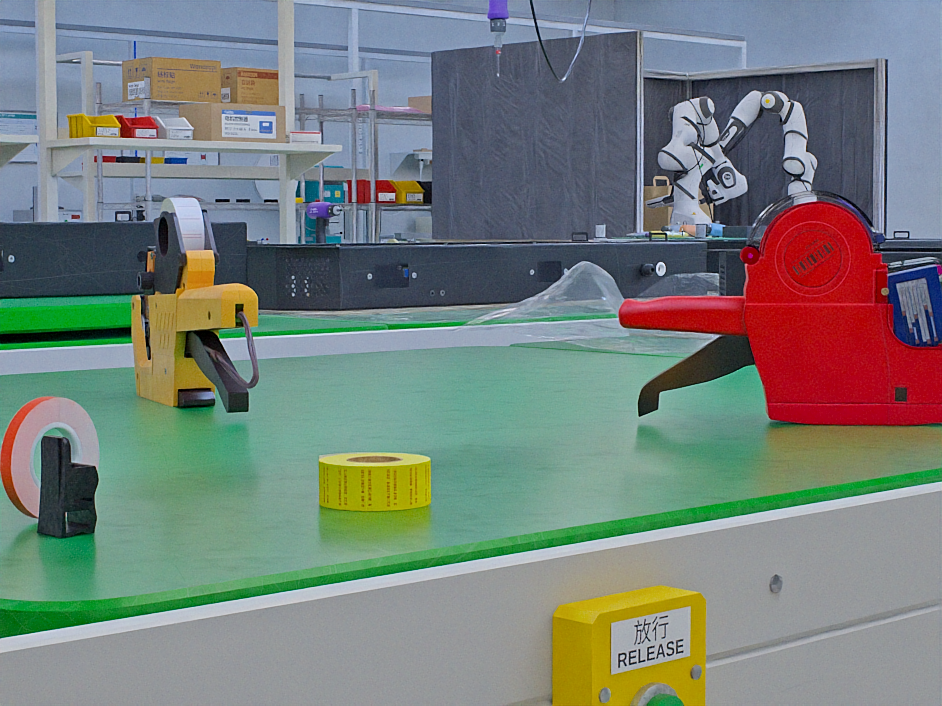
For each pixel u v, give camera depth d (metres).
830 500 0.936
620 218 8.065
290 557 0.740
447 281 3.011
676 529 0.842
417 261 2.966
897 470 0.997
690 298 1.233
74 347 2.152
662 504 0.879
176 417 1.290
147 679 0.646
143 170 8.717
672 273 3.380
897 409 1.218
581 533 0.814
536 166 8.398
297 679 0.690
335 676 0.703
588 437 1.160
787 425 1.225
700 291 3.435
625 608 0.775
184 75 8.313
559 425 1.230
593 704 0.765
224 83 8.593
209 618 0.662
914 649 0.964
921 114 12.723
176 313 1.344
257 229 12.567
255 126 5.788
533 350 1.978
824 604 0.909
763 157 9.883
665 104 10.116
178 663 0.654
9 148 5.345
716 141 8.789
